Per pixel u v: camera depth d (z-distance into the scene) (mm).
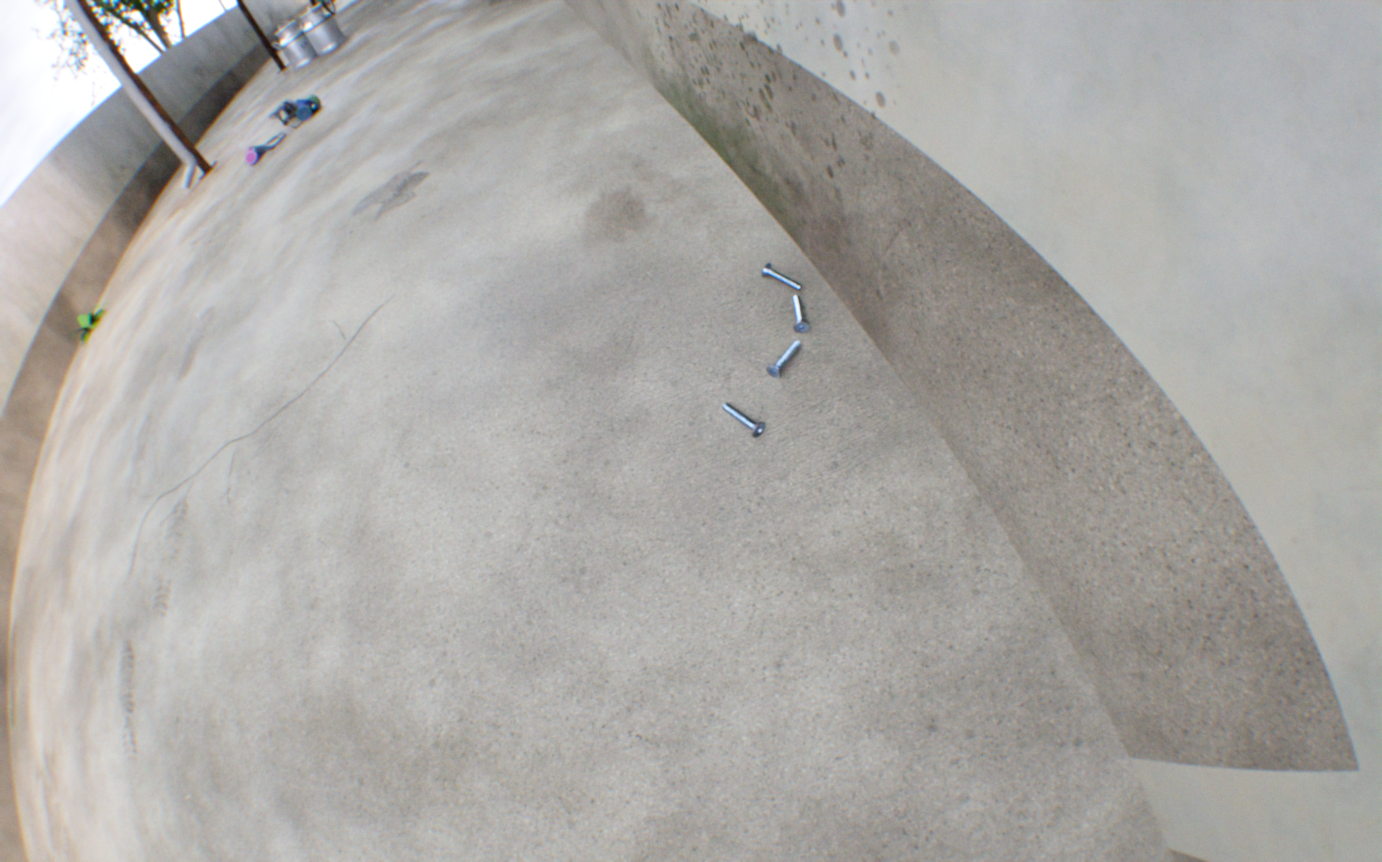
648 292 864
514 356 854
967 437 588
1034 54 243
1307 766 169
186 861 476
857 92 454
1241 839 231
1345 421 142
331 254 1186
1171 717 340
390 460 805
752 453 695
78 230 1870
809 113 570
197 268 1513
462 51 1822
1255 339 189
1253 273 176
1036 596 541
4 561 998
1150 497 319
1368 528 134
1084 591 450
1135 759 411
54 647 782
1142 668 377
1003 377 464
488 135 1289
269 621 701
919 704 515
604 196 1020
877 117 448
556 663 608
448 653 634
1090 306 313
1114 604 403
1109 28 183
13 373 1274
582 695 584
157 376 1207
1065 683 486
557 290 909
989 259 404
